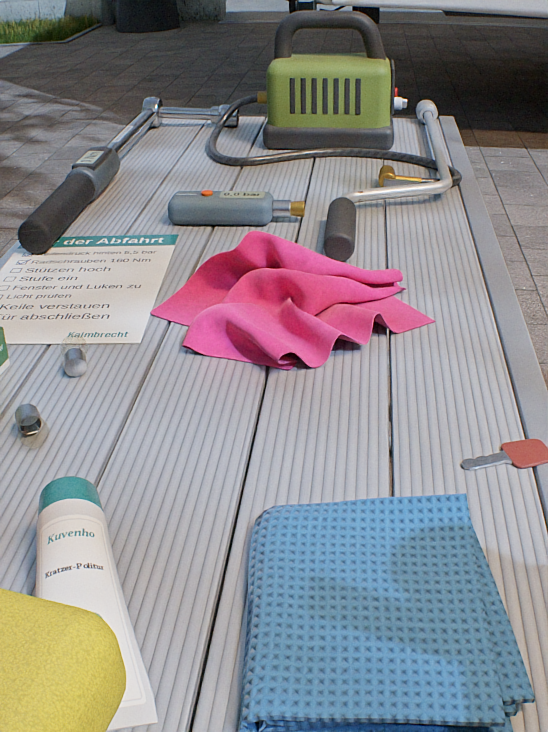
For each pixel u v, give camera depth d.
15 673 0.283
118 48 4.915
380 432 0.505
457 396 0.538
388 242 0.766
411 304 0.654
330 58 1.008
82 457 0.489
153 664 0.356
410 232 0.787
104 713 0.300
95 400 0.543
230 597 0.390
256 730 0.321
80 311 0.652
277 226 0.806
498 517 0.435
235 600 0.389
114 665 0.307
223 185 0.918
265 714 0.315
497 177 2.568
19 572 0.405
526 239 2.119
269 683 0.328
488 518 0.434
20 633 0.299
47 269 0.726
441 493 0.454
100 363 0.584
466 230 0.790
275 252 0.645
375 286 0.671
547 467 0.470
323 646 0.348
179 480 0.469
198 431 0.510
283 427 0.512
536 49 4.716
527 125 3.137
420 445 0.493
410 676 0.332
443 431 0.505
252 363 0.580
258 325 0.607
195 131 1.126
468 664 0.336
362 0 2.386
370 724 0.323
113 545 0.423
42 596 0.364
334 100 0.998
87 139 3.059
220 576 0.405
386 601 0.370
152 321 0.638
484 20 5.799
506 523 0.430
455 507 0.415
